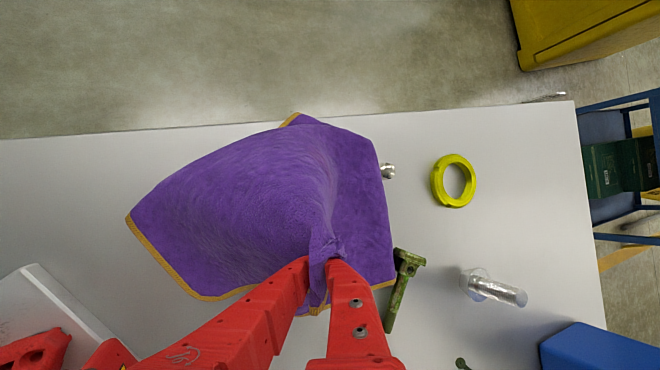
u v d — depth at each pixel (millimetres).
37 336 144
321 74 1047
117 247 177
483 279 264
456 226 283
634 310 1801
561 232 347
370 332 71
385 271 236
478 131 301
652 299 1892
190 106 875
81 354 156
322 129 215
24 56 732
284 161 159
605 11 1128
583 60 1633
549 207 341
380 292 247
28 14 738
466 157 293
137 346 179
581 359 285
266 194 137
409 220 262
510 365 304
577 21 1213
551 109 350
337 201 229
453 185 284
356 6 1117
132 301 179
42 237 164
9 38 722
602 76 1776
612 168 1205
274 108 975
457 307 279
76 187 170
